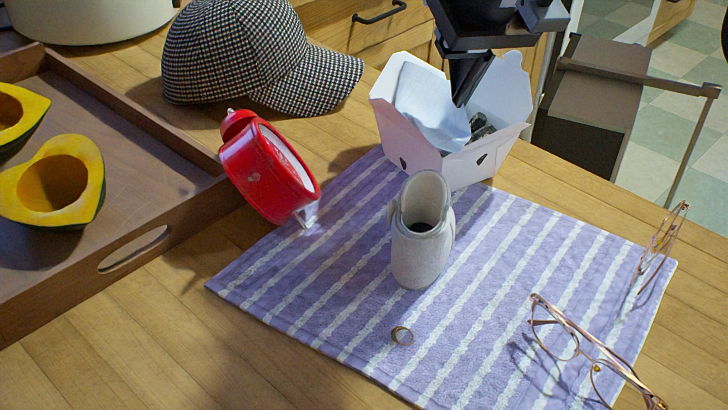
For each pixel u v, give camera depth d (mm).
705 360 617
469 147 727
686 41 3194
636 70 1563
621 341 626
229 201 746
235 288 665
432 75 813
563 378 592
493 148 771
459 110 737
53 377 585
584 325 639
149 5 1041
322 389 582
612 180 1456
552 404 572
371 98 764
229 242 721
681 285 689
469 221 751
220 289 663
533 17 576
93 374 588
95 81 903
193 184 785
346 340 618
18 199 687
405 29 1613
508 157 854
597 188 810
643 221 766
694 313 660
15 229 718
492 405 569
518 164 843
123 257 690
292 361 604
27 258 685
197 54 858
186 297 659
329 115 920
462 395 576
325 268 689
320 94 909
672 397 585
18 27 1036
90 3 985
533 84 2276
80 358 601
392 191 789
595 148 1429
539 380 590
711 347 628
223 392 577
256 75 870
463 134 730
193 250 710
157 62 1022
